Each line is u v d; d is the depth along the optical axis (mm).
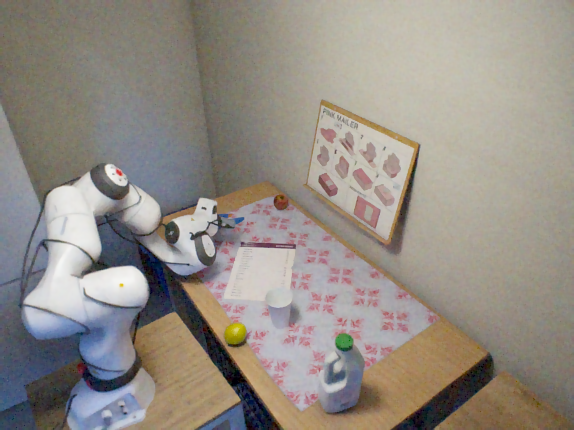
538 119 876
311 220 1741
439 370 1155
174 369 1142
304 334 1272
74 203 960
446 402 1313
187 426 1008
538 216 953
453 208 1161
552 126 856
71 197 968
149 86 2190
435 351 1207
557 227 922
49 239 905
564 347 1004
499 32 879
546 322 1027
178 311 1980
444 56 1016
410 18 1057
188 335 1237
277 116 1776
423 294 1390
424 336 1252
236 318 1329
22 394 1854
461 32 954
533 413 1036
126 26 1988
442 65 1030
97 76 2022
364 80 1276
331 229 1729
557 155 868
